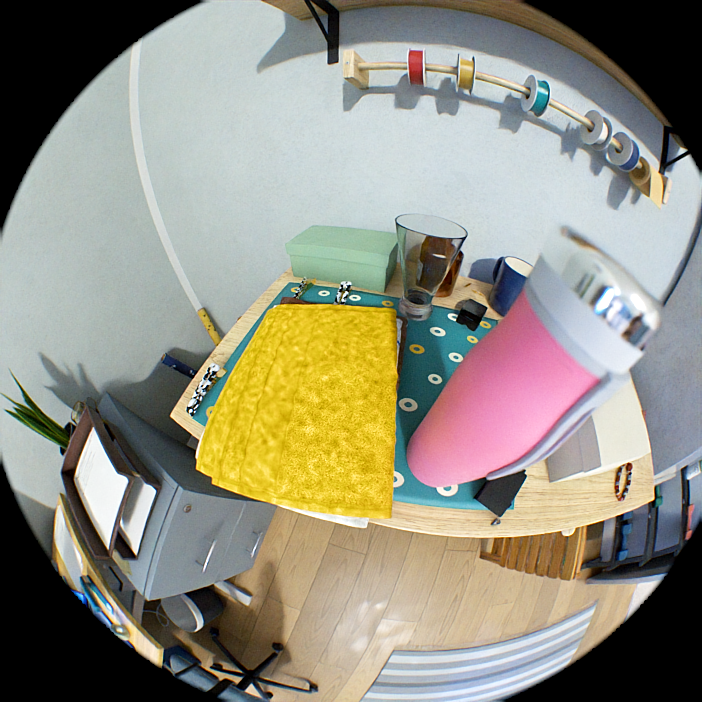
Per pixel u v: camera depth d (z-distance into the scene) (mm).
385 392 212
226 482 150
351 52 105
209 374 247
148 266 538
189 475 415
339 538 731
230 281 689
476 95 154
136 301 524
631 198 116
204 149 311
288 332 268
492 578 506
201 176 379
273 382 220
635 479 104
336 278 386
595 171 141
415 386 255
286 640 287
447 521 154
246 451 170
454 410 97
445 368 272
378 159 309
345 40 103
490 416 75
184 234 561
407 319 331
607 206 172
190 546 268
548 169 201
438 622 380
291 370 231
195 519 311
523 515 142
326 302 358
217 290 754
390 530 758
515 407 65
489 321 334
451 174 292
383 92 197
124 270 432
